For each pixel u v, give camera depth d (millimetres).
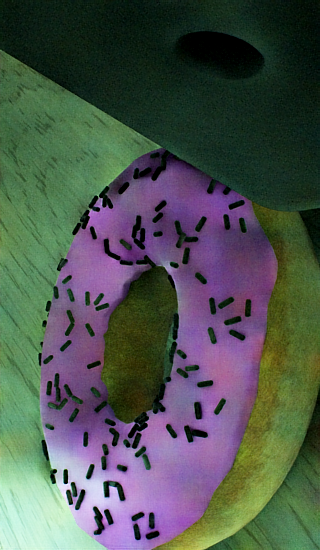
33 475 412
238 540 307
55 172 439
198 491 275
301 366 274
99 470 305
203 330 275
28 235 450
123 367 331
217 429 271
